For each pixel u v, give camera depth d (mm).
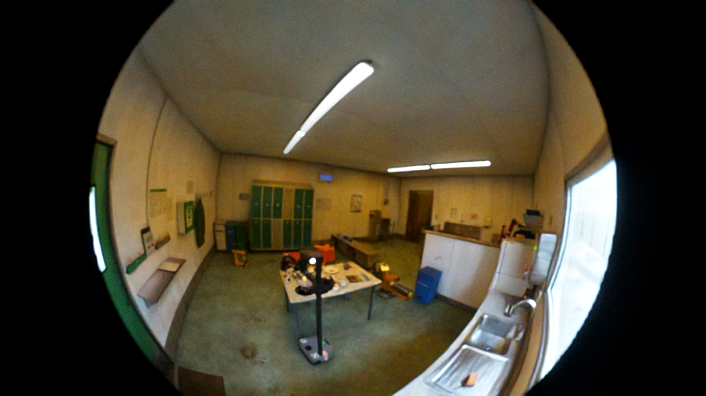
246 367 734
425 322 1832
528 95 603
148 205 709
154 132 665
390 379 884
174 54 300
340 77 1100
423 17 430
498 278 1233
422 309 2182
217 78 842
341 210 5779
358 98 1419
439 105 1305
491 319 763
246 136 2533
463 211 4733
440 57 705
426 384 370
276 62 856
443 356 560
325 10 453
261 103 1452
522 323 496
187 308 1081
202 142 2173
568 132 277
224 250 3391
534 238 1427
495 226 3689
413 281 3233
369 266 3817
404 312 2152
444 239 2584
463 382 287
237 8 272
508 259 1183
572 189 371
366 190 6317
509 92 719
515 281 1025
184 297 1123
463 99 1089
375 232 6274
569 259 1598
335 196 5634
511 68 483
